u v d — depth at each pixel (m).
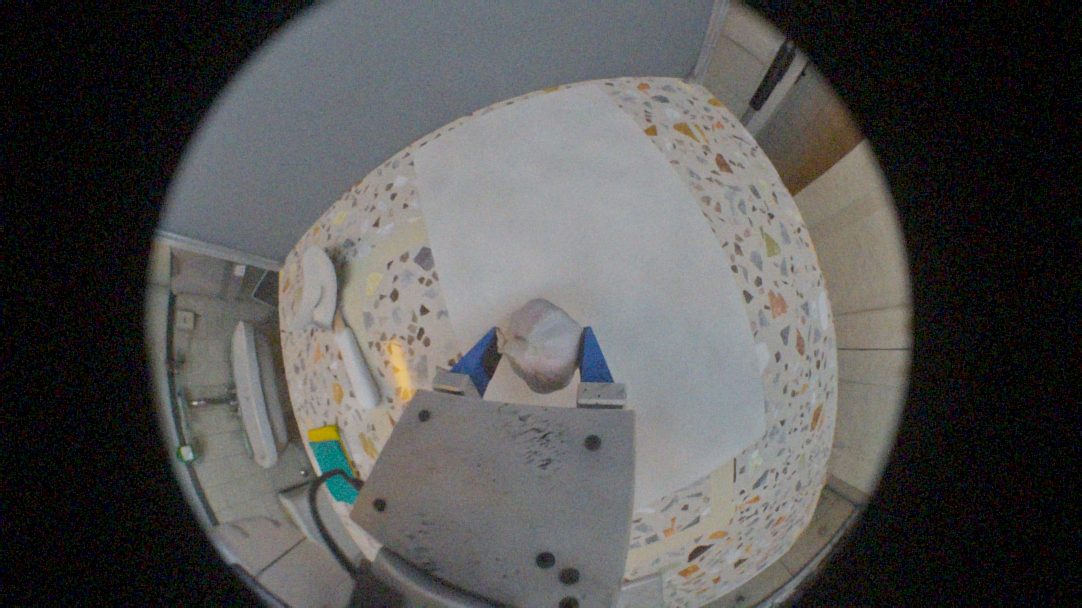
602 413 0.087
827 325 0.156
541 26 0.133
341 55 0.077
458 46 0.144
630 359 0.215
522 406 0.097
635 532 0.199
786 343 0.179
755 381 0.184
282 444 0.451
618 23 0.119
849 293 0.165
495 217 0.247
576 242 0.230
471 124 0.266
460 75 0.195
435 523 0.060
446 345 0.252
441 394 0.111
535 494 0.066
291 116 0.108
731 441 0.184
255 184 0.147
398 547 0.050
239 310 0.551
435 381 0.125
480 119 0.264
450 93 0.221
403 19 0.072
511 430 0.089
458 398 0.107
